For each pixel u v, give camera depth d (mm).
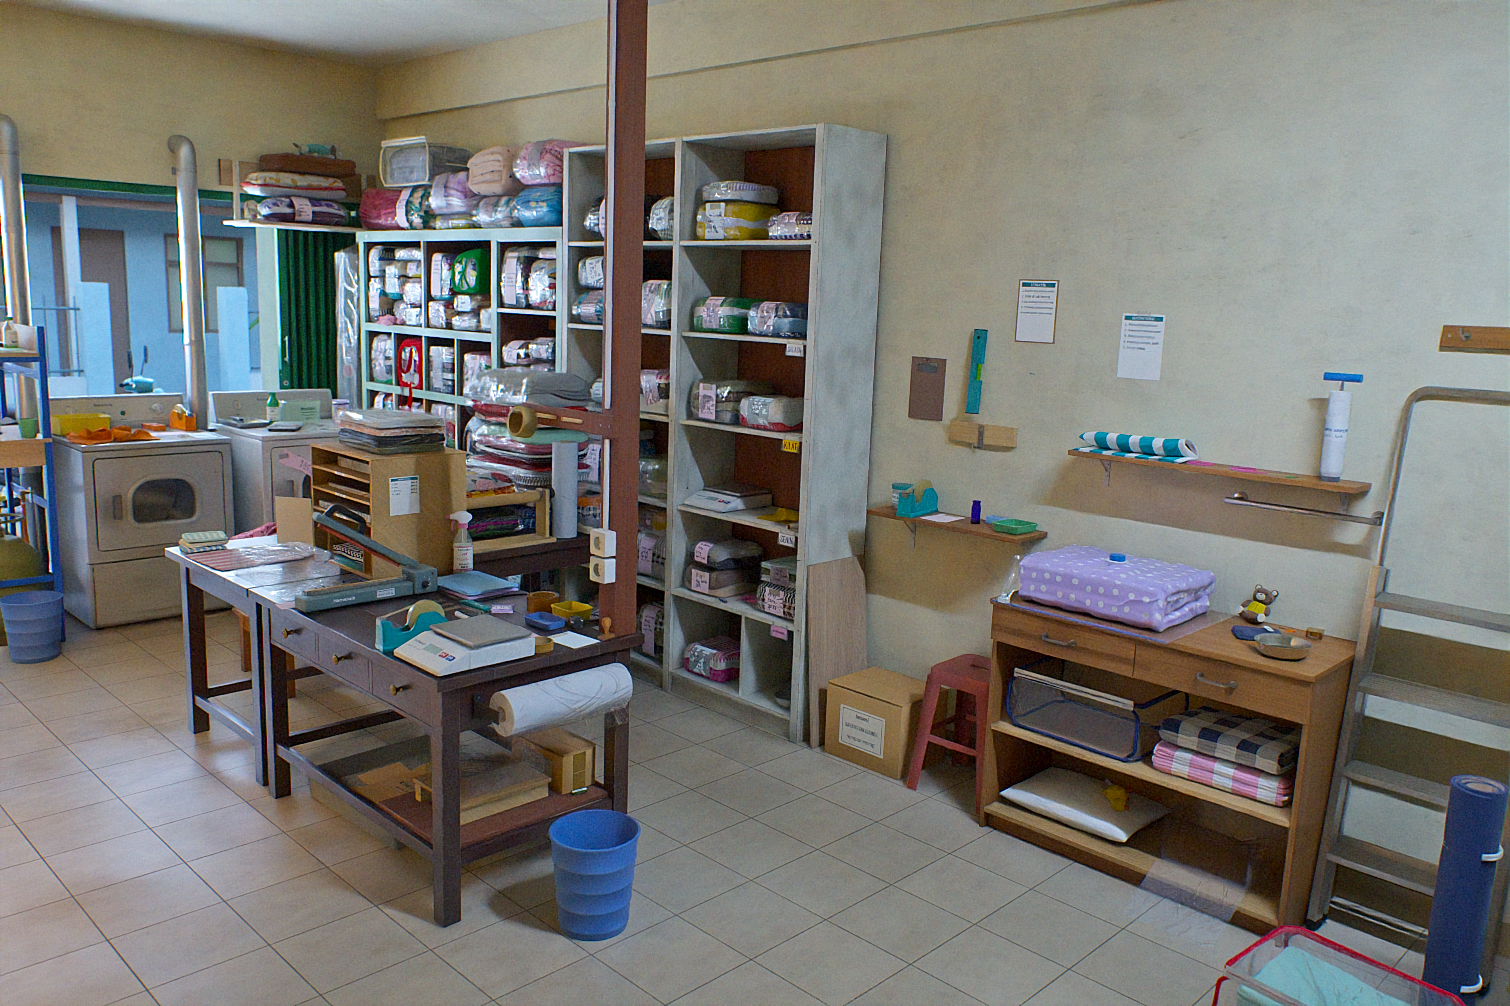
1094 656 3526
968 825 3919
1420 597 3296
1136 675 3435
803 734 4601
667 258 5364
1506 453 3113
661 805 3982
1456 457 3198
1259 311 3531
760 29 4766
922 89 4310
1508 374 3092
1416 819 3361
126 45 6016
